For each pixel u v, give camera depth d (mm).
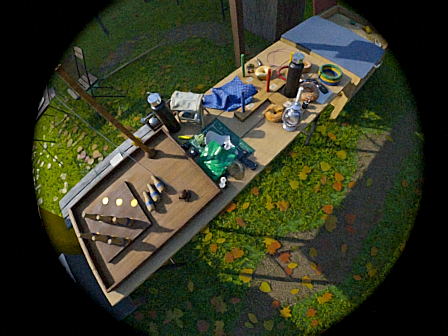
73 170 1894
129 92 2306
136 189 833
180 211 762
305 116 902
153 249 678
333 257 1235
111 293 658
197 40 2575
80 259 988
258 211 1458
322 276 1193
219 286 1260
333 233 1306
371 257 1184
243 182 799
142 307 1231
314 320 1053
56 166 1965
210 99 1032
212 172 816
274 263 1280
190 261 1344
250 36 2484
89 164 1893
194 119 948
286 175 1532
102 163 1330
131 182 853
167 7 3400
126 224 712
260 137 884
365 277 1130
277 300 1163
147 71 2439
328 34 1420
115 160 1314
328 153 1586
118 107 2212
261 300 1183
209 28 2725
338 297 1110
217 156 793
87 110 2290
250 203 1494
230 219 1438
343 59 1265
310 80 983
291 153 1611
